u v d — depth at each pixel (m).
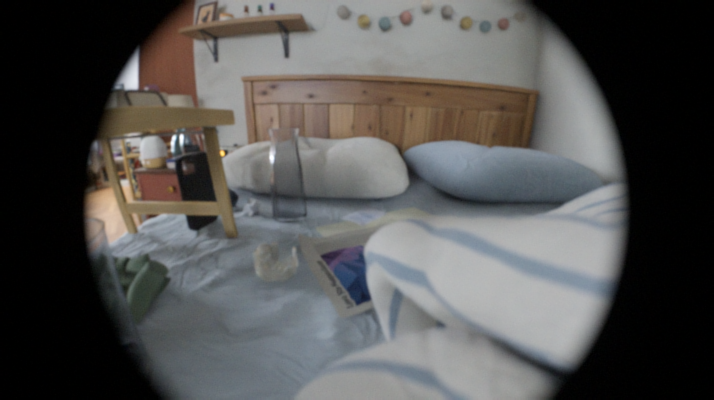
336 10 1.030
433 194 0.791
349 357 0.120
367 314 0.289
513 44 1.056
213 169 0.397
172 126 0.242
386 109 1.147
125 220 0.434
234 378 0.201
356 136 1.194
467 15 1.020
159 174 0.950
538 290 0.079
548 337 0.070
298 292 0.319
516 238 0.103
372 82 1.099
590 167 0.808
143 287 0.258
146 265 0.275
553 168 0.648
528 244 0.096
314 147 0.941
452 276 0.110
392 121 1.166
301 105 1.145
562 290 0.073
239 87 1.157
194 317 0.266
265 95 1.123
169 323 0.253
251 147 0.702
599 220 0.089
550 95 1.011
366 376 0.096
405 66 1.117
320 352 0.231
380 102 1.130
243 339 0.241
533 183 0.637
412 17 1.035
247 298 0.306
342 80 1.098
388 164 0.618
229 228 0.450
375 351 0.114
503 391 0.067
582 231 0.086
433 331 0.123
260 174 0.648
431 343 0.099
